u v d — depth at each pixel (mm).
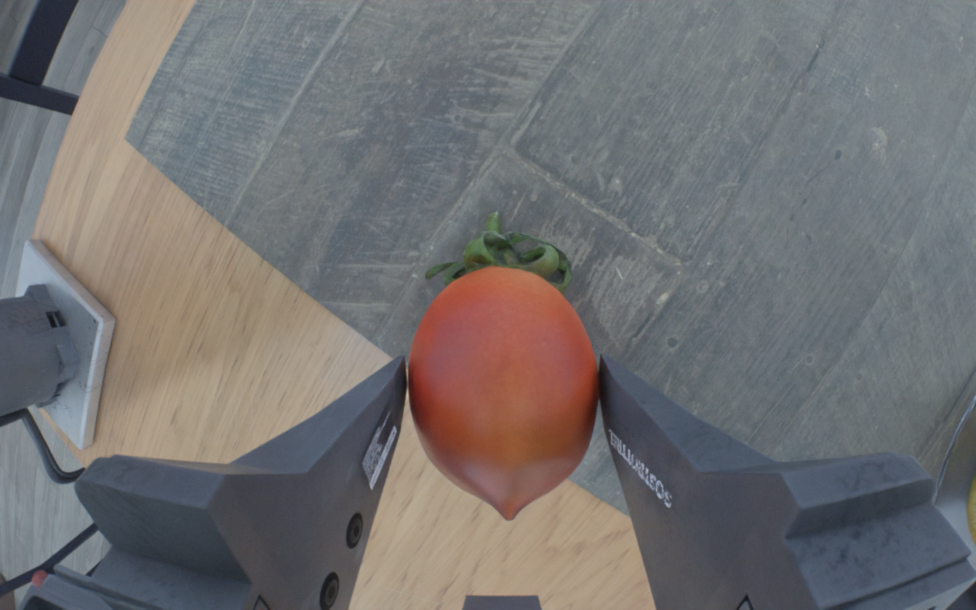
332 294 171
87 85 181
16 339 151
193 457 191
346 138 164
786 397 152
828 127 140
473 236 162
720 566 59
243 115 169
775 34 139
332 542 78
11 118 1086
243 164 171
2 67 1081
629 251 155
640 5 145
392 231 166
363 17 159
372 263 168
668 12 144
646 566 87
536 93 154
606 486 165
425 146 161
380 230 166
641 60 148
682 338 156
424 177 162
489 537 175
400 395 118
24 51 295
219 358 183
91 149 184
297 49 163
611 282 157
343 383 175
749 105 144
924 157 134
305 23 162
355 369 174
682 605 70
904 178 137
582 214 156
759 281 150
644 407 91
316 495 73
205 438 189
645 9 145
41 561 1321
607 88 150
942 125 131
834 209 143
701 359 156
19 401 154
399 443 175
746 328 152
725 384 155
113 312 190
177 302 183
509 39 153
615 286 157
